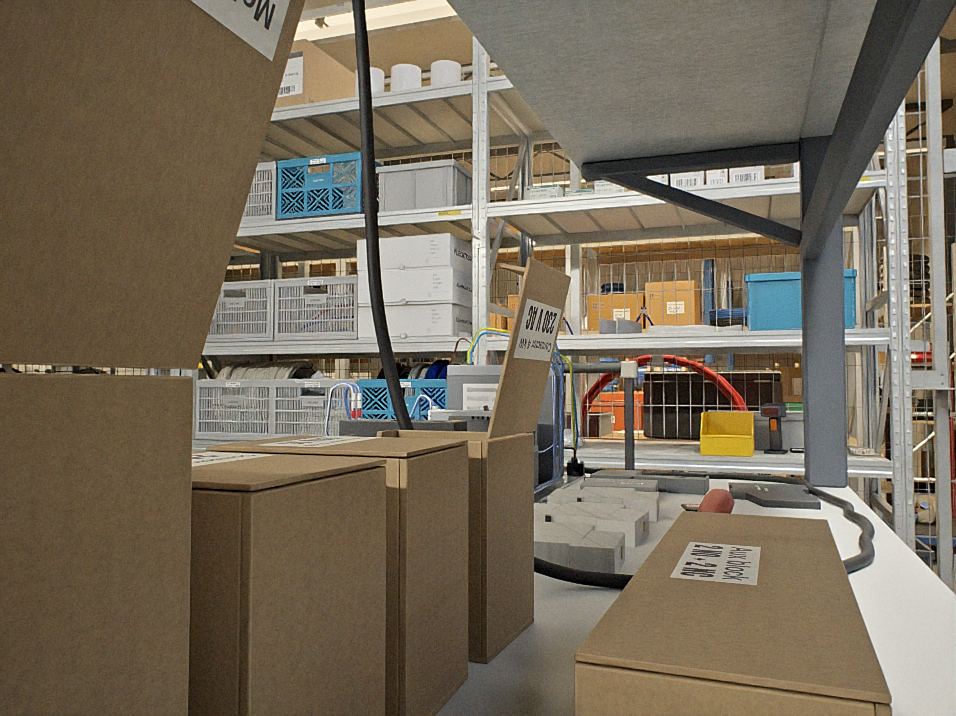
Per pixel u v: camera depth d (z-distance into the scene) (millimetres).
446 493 262
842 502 666
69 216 103
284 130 3041
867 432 2671
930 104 2673
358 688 194
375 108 2730
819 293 815
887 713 128
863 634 159
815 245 738
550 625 344
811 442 812
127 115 107
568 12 547
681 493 761
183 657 135
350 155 2756
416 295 2626
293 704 168
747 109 740
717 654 147
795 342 2210
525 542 339
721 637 157
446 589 261
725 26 569
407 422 418
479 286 2551
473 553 299
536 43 597
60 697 109
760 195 2262
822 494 718
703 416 2396
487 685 275
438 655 253
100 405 117
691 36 585
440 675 254
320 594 179
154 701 128
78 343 111
